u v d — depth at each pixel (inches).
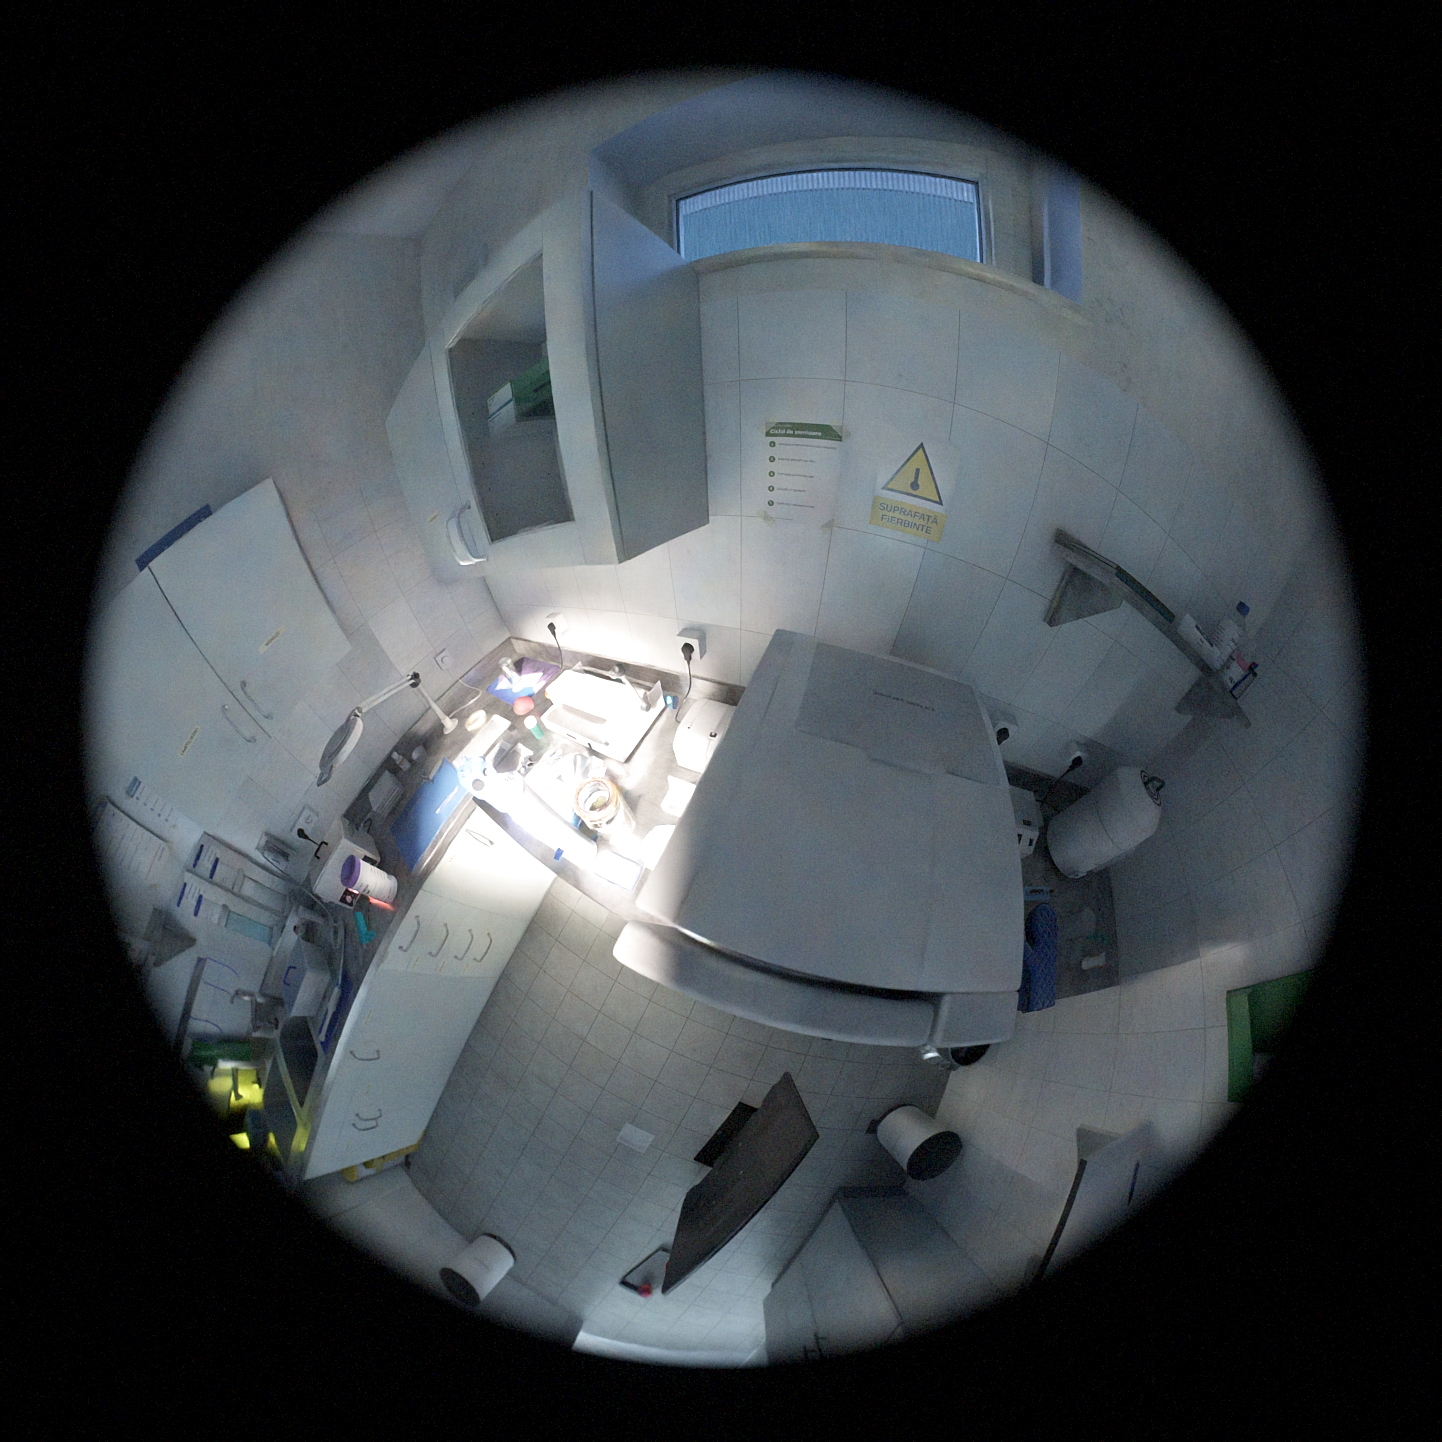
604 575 30.66
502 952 33.39
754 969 7.94
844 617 24.07
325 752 11.19
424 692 30.72
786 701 16.35
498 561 17.14
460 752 33.10
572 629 40.28
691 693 38.74
